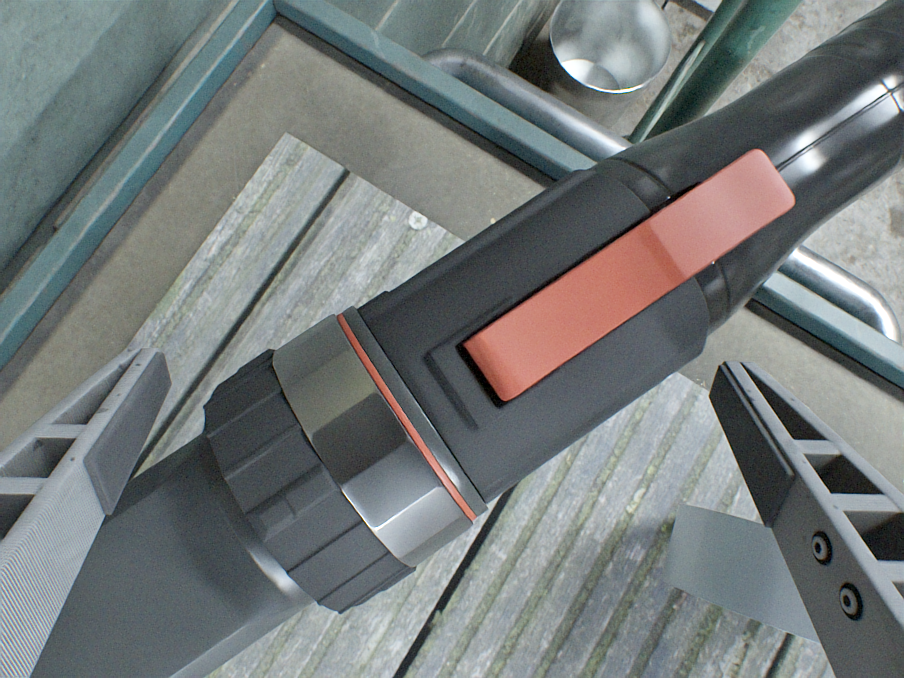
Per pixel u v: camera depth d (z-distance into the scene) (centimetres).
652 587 29.5
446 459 8.3
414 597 28.9
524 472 9.1
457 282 8.8
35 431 8.2
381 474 8.1
